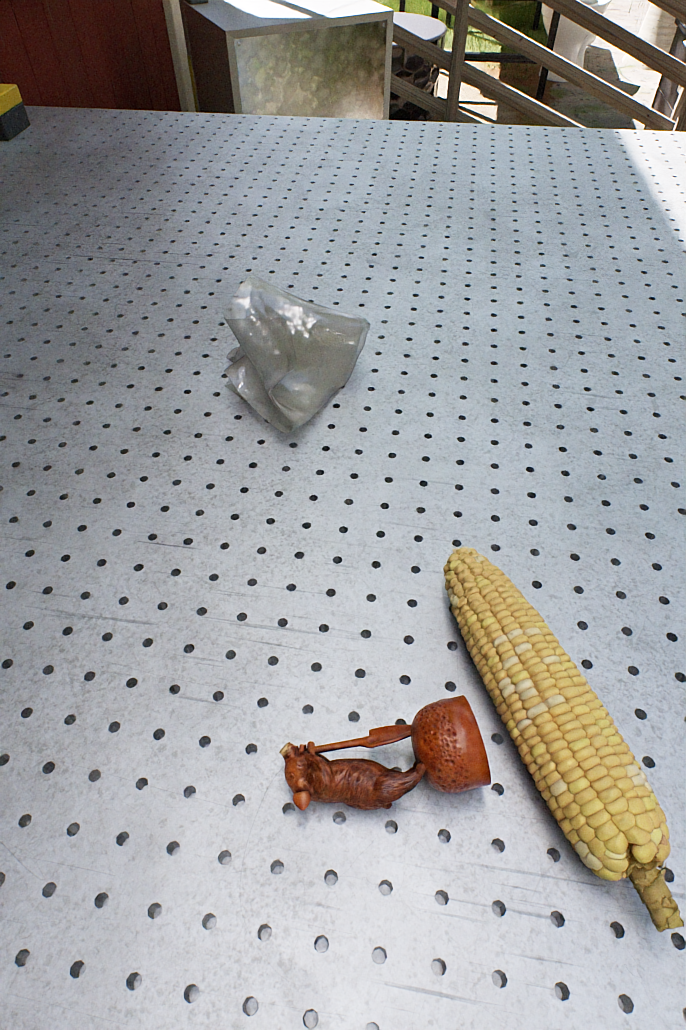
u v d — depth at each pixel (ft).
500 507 1.404
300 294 2.011
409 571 1.292
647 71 13.564
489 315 1.918
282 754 0.984
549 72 13.155
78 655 1.173
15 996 0.840
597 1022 0.817
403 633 1.197
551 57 6.735
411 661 1.158
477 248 2.199
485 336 1.844
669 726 1.073
